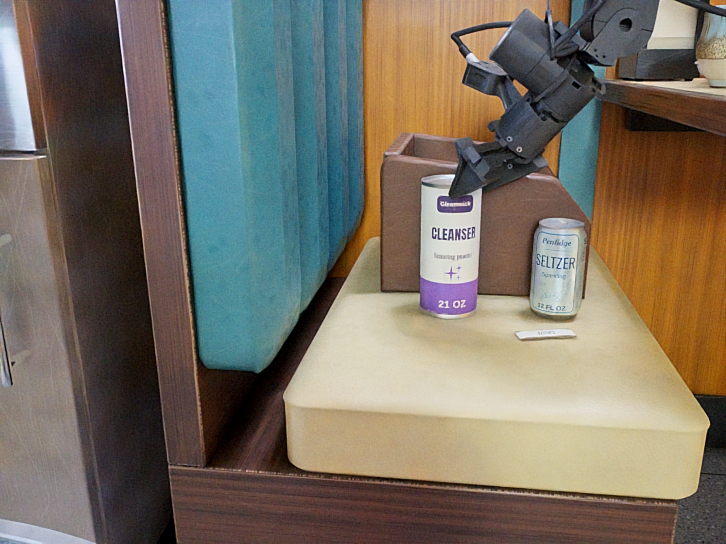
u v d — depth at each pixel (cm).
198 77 61.2
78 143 72.6
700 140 123.9
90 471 77.8
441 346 78.6
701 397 137.8
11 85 64.0
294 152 73.3
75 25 71.3
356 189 118.8
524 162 77.0
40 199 67.1
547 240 83.1
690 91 75.6
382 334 82.6
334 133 98.4
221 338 69.0
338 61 96.9
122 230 82.6
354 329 84.8
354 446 70.3
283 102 68.2
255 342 68.6
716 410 138.2
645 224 129.9
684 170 125.9
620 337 81.7
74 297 72.8
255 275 66.7
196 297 68.1
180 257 66.2
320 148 86.5
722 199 126.5
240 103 61.5
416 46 126.0
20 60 63.1
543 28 68.3
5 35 62.6
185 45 60.5
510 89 76.3
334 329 85.4
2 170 66.8
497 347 78.1
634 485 67.2
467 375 72.2
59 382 73.4
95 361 77.5
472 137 129.5
